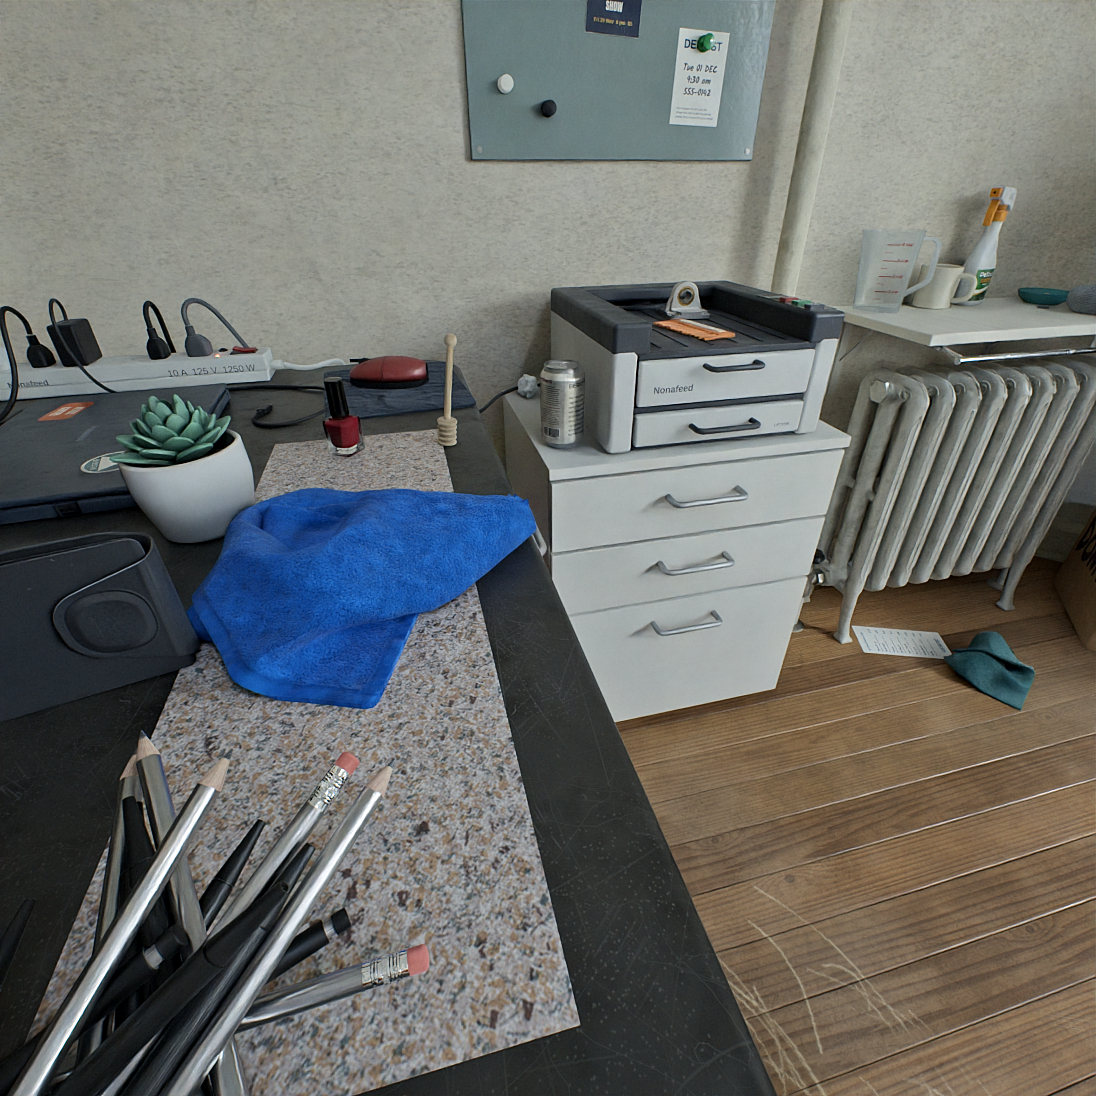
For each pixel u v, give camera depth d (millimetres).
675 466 856
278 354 1024
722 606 1041
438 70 872
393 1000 184
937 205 1177
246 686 284
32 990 187
